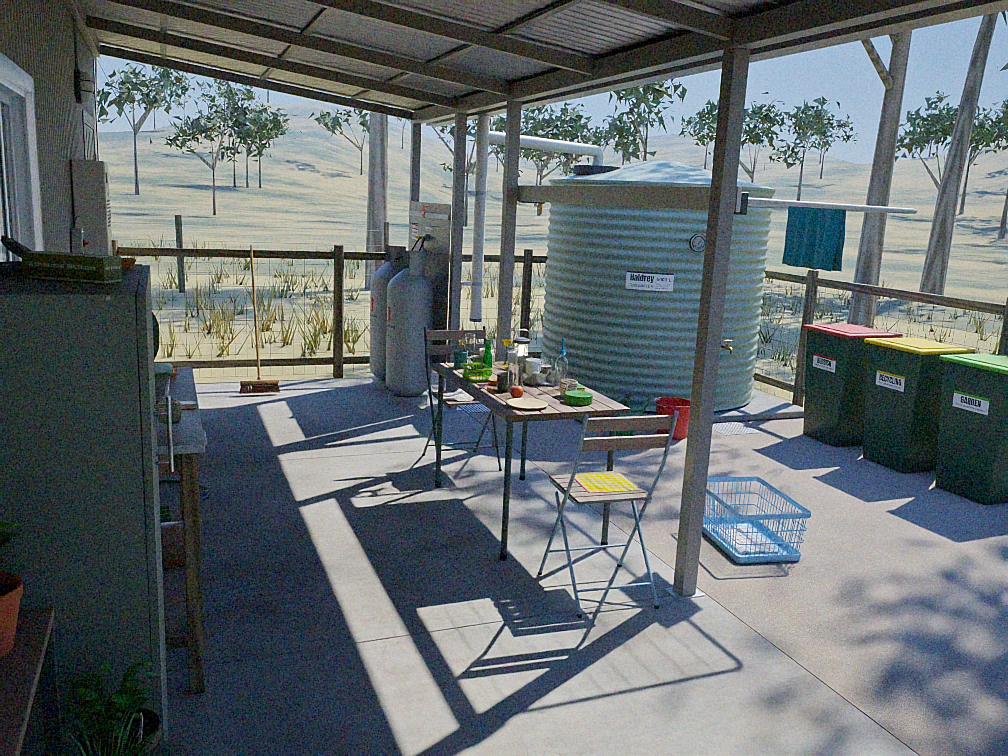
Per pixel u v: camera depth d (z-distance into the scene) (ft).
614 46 13.219
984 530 15.409
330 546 13.355
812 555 13.910
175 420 9.381
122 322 5.687
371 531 14.024
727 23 10.591
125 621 6.109
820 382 20.754
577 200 15.381
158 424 9.331
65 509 5.800
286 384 24.274
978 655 10.956
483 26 13.367
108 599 6.032
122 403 5.793
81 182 15.200
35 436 5.636
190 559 8.980
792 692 9.902
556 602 11.848
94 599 5.996
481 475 17.122
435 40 14.867
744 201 11.292
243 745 8.498
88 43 19.233
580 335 22.559
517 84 17.113
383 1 12.758
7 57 9.116
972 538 14.992
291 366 27.091
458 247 21.341
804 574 13.163
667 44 12.025
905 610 12.116
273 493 15.555
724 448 19.902
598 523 14.850
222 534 13.617
